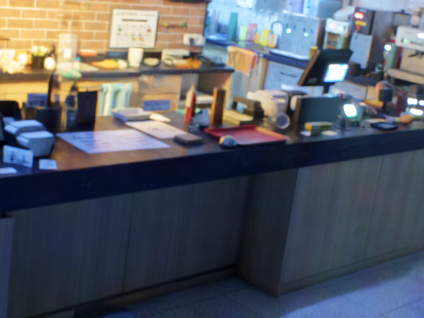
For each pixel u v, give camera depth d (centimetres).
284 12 721.8
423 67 639.4
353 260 466.8
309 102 436.2
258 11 813.3
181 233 403.3
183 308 397.4
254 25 789.6
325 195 427.1
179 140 364.5
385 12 672.6
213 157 353.7
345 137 421.1
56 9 528.7
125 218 373.3
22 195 288.3
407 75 629.2
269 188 419.7
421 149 481.1
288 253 418.6
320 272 448.4
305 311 413.1
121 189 321.0
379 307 430.5
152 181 331.7
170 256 402.5
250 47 760.7
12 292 339.8
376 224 473.3
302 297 429.6
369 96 643.6
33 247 340.7
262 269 429.0
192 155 344.0
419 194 499.6
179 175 341.9
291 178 407.9
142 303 396.6
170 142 360.0
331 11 708.5
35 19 519.9
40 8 520.1
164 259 400.1
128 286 387.7
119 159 322.0
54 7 526.9
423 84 570.8
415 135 471.3
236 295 420.7
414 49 643.8
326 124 434.5
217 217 419.2
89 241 361.8
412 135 468.8
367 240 471.4
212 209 414.6
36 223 338.1
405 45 633.7
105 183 314.1
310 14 702.0
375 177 457.3
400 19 658.6
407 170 480.5
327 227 437.4
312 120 442.8
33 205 293.0
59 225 347.1
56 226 346.1
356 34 670.1
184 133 380.2
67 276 358.7
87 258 363.9
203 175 352.5
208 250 421.9
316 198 422.1
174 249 403.1
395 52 647.0
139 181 326.6
